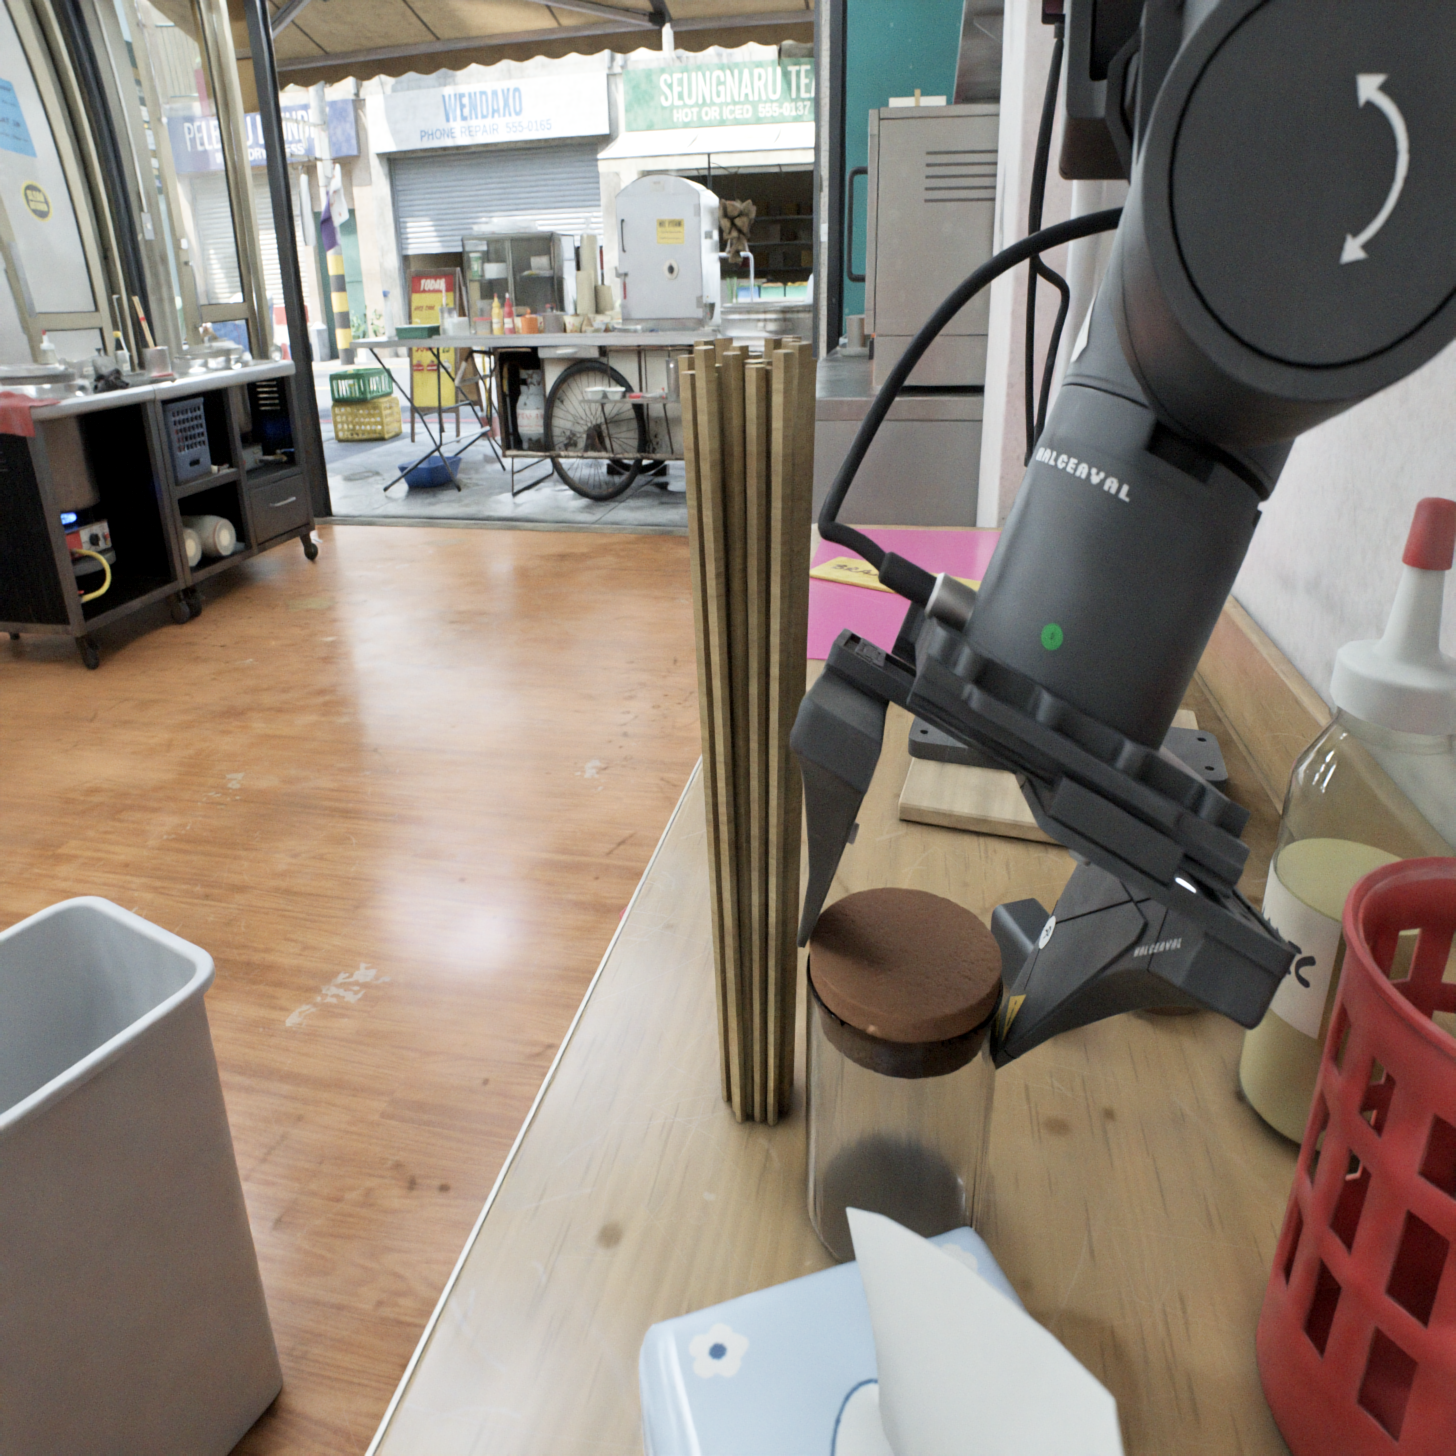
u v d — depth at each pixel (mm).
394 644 3517
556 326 5507
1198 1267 310
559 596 4014
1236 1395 272
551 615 3787
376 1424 1095
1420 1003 266
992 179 1633
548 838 2266
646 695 3036
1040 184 421
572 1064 400
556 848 2225
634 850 2209
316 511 5462
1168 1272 309
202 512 4202
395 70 7189
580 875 2122
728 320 4903
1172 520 209
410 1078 1591
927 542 1156
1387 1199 214
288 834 2310
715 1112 375
